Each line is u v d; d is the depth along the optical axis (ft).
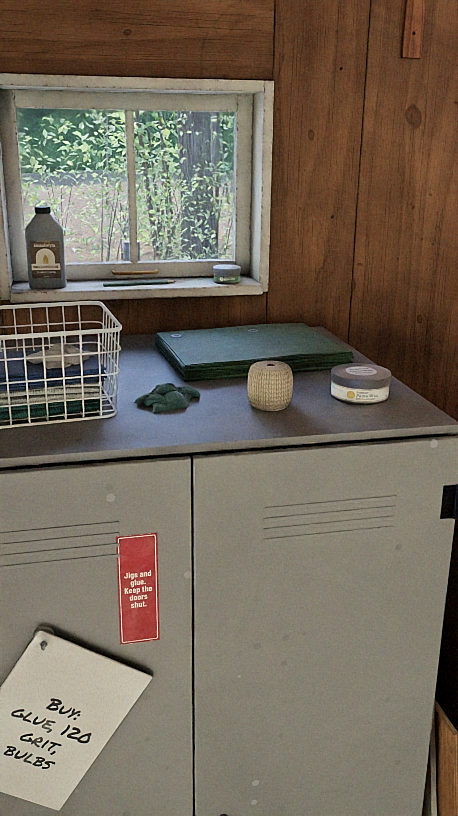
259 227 5.717
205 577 3.920
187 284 5.712
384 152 5.740
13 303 5.519
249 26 5.259
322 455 3.835
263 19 5.264
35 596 3.748
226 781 4.387
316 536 3.976
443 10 5.501
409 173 5.834
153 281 5.691
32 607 3.764
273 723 4.325
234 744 4.313
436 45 5.569
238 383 4.653
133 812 4.314
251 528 3.885
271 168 5.562
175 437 3.816
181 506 3.759
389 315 6.180
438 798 5.202
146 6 5.086
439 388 6.498
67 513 3.642
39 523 3.627
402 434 3.971
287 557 3.987
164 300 5.747
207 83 5.282
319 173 5.686
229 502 3.809
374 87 5.571
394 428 3.962
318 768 4.505
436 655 4.419
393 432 3.955
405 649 4.356
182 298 5.771
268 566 3.980
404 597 4.235
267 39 5.311
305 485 3.870
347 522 3.988
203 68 5.282
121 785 4.235
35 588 3.734
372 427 3.972
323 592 4.108
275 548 3.954
